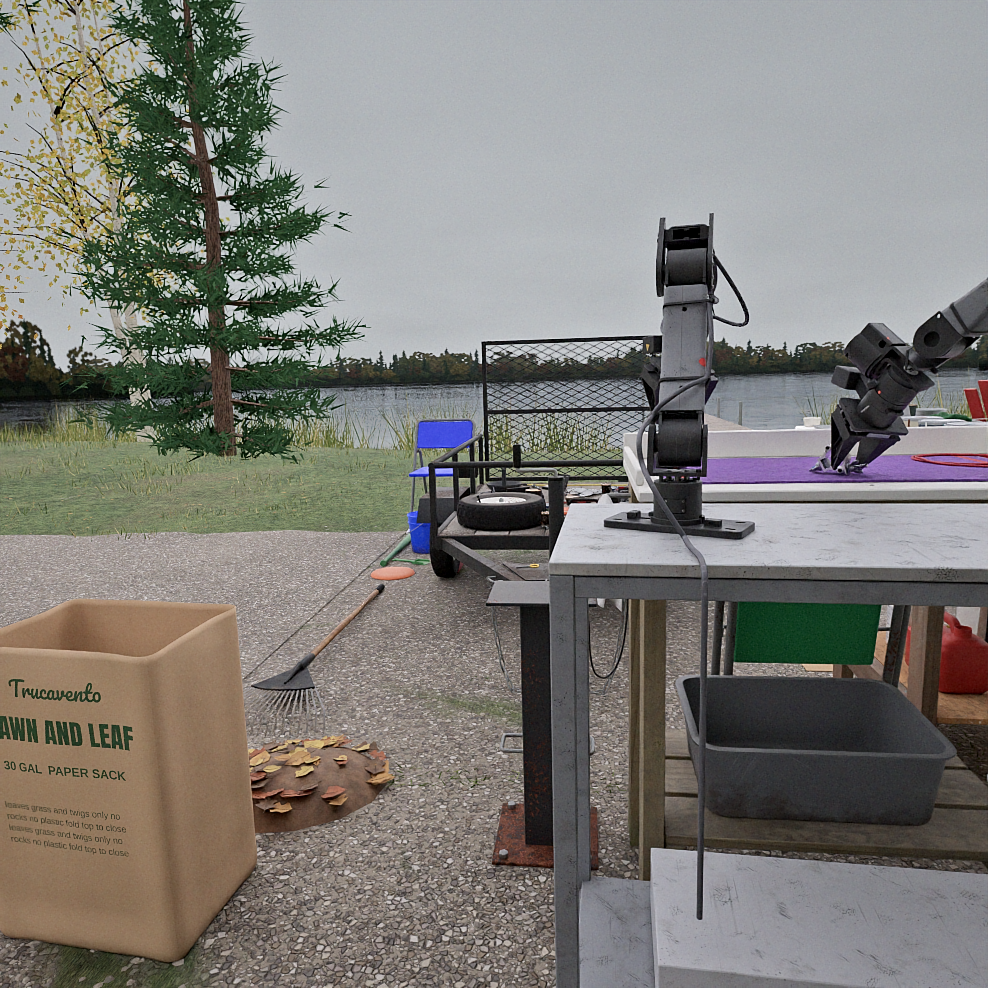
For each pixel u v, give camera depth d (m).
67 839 1.452
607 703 2.523
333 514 6.174
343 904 1.597
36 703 1.415
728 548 0.902
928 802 1.364
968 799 1.458
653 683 1.320
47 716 1.414
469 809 1.932
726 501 1.240
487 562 2.761
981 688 2.035
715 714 1.702
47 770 1.433
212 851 1.553
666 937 1.046
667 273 1.070
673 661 2.868
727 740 1.700
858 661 1.834
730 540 0.943
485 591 3.871
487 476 4.708
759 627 1.832
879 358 1.216
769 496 1.227
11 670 1.419
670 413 1.069
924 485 1.225
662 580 0.846
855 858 1.694
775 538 0.947
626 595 0.856
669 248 1.166
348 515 6.111
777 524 1.030
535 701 1.708
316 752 2.102
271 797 1.920
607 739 2.277
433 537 3.228
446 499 3.908
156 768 1.381
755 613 1.820
